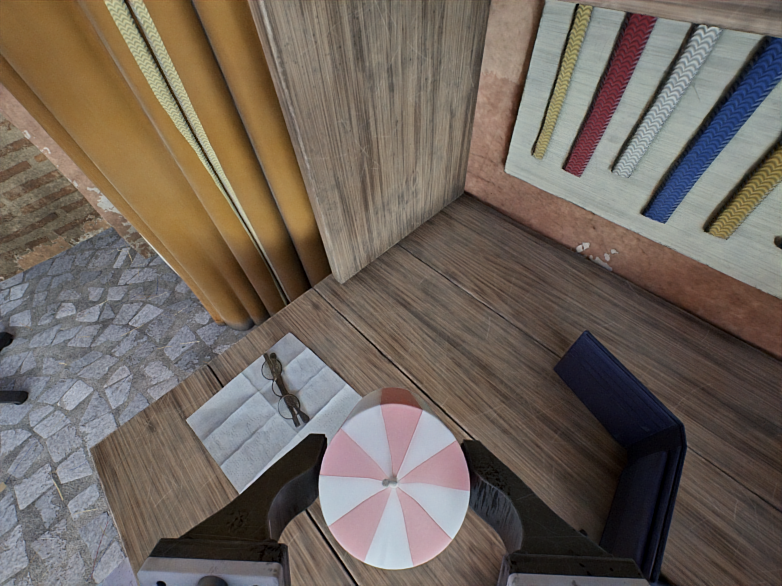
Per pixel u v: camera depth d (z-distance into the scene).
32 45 0.388
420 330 0.453
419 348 0.438
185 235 0.644
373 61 0.331
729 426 0.360
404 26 0.334
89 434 1.182
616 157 0.389
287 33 0.264
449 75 0.417
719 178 0.333
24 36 0.381
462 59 0.417
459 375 0.413
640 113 0.349
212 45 0.392
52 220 1.656
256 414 0.399
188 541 0.110
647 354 0.413
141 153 0.503
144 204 0.575
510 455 0.357
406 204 0.508
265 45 0.269
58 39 0.384
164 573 0.101
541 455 0.355
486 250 0.530
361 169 0.402
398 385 0.410
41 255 1.701
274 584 0.102
